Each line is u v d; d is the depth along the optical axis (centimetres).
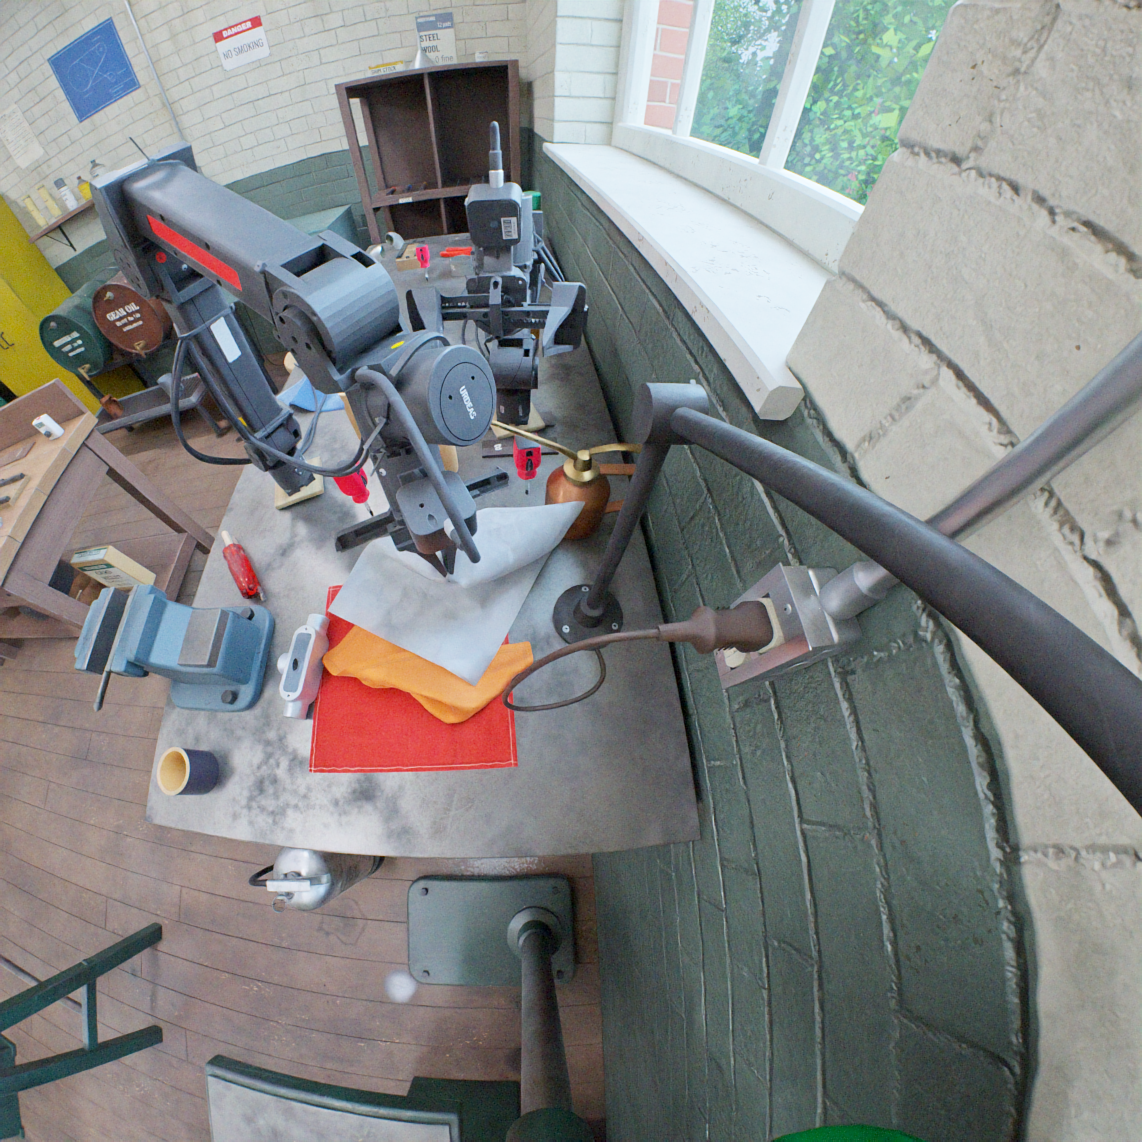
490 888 99.6
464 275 93.4
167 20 59.8
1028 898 7.3
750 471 11.7
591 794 37.2
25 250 119.0
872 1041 11.8
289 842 35.4
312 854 75.7
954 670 12.6
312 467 41.9
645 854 57.6
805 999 18.1
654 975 48.6
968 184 7.2
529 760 39.1
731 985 27.8
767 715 27.8
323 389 22.5
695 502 39.1
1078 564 7.2
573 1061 77.9
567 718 40.9
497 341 48.7
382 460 27.0
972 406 10.5
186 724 41.3
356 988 89.0
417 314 30.2
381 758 39.4
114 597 36.0
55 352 146.1
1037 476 7.6
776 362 21.9
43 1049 59.5
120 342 155.9
